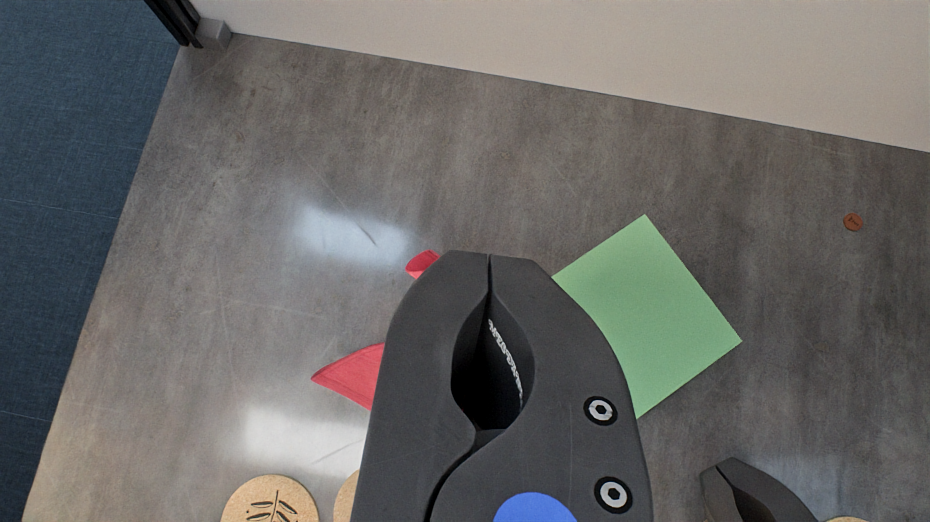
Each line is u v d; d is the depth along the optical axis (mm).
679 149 661
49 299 1360
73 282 1369
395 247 637
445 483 116
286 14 644
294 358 609
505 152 662
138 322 619
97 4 1552
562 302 169
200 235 642
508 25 588
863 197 646
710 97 642
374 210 647
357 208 648
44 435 1286
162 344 614
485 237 638
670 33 551
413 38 643
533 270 184
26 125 1468
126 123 1466
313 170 659
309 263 633
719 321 605
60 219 1407
